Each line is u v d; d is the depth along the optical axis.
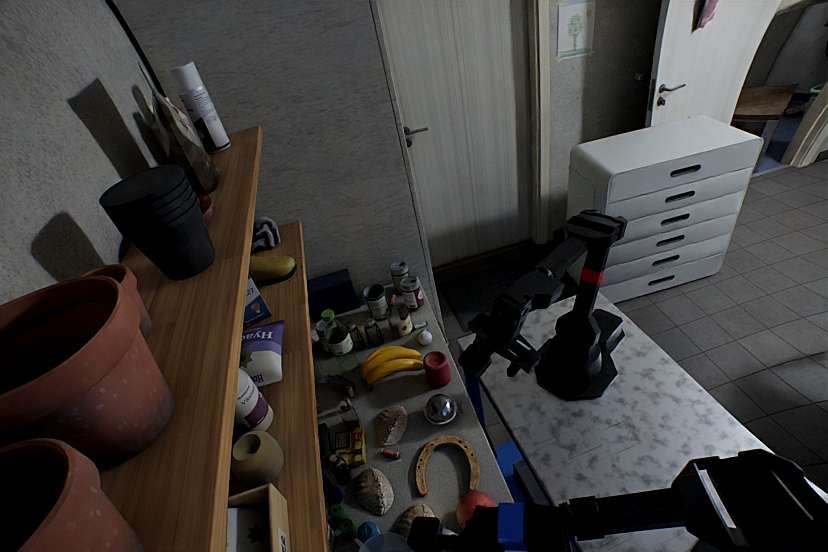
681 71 2.291
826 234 2.650
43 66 0.666
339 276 1.469
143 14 0.968
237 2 0.995
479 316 0.877
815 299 2.288
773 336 2.155
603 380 1.105
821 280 2.380
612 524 0.522
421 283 1.656
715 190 2.141
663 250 2.326
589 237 0.860
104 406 0.344
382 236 1.486
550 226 3.012
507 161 2.713
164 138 0.767
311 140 1.235
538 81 2.369
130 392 0.364
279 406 0.789
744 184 2.156
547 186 2.789
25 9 0.696
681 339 2.250
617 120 2.633
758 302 2.336
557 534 0.525
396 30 2.120
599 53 2.350
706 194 2.145
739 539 0.795
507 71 2.374
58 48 0.719
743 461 0.513
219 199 0.808
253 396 0.711
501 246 3.116
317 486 0.658
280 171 1.267
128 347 0.348
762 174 3.267
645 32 2.336
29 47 0.659
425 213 2.794
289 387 0.819
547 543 0.521
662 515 0.510
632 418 1.022
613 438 0.993
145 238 0.551
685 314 2.371
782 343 2.115
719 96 2.561
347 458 1.076
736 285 2.460
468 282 2.893
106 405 0.345
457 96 2.393
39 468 0.296
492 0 2.136
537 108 2.464
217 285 0.588
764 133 3.132
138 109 0.925
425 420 1.134
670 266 2.417
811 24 3.938
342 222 1.416
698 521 0.490
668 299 2.477
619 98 2.546
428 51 2.216
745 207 2.993
